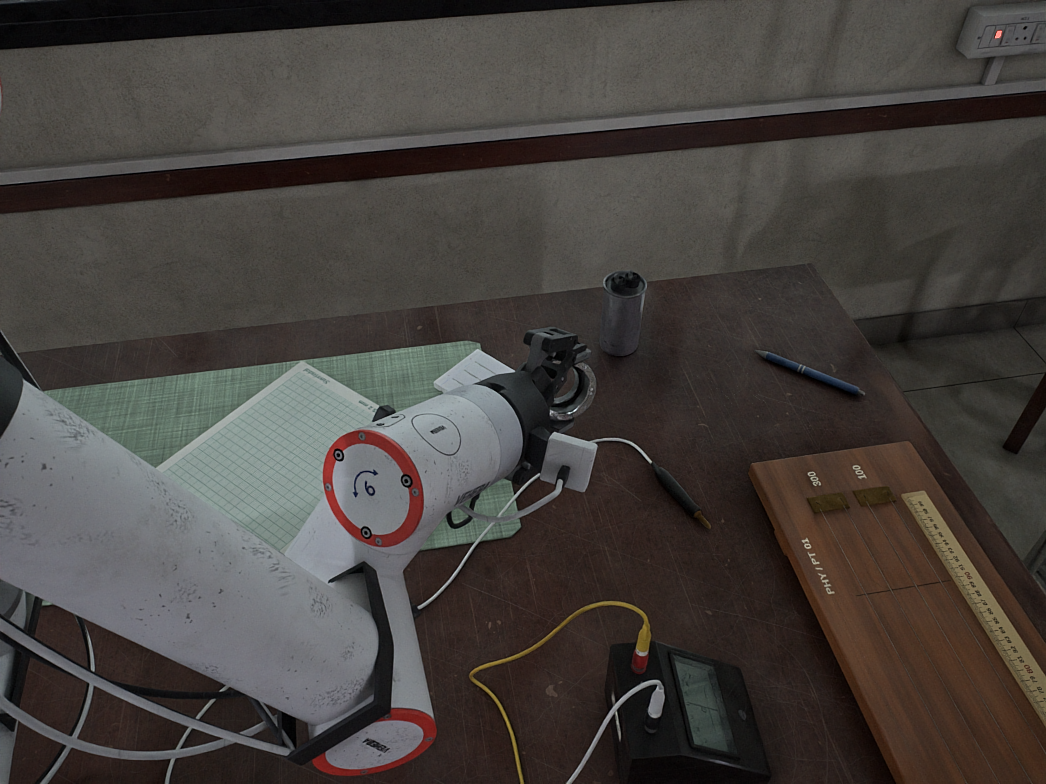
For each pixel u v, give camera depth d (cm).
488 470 62.1
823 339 115.4
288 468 98.7
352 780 74.9
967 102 196.8
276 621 46.6
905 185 211.7
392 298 208.1
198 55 161.3
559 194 196.1
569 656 83.1
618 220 203.9
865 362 112.2
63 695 80.4
